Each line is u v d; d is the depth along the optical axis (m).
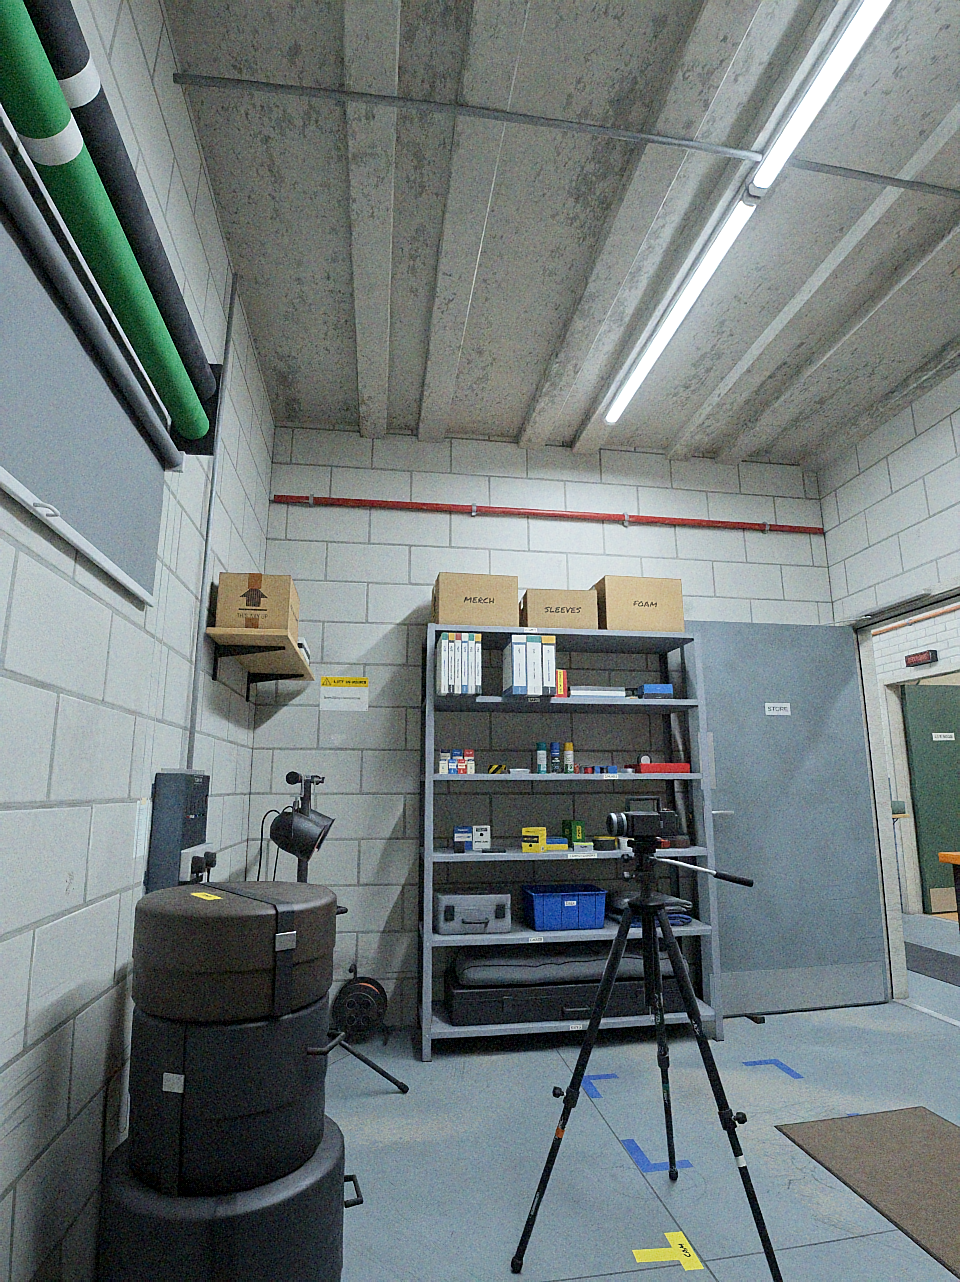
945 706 6.256
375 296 2.732
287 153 2.155
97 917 1.530
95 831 1.517
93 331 1.321
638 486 4.076
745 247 2.554
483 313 2.943
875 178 2.123
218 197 2.320
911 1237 1.623
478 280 2.744
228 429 2.703
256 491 3.338
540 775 3.170
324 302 2.865
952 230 2.371
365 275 2.614
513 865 3.514
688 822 3.699
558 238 2.524
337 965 3.290
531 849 3.149
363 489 3.811
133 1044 1.267
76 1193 1.396
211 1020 1.207
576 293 2.806
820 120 2.027
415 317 2.966
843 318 2.945
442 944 2.954
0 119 1.020
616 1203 1.834
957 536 3.185
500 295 2.831
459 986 3.038
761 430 3.781
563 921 3.145
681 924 3.207
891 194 2.237
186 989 1.212
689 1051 2.931
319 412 3.732
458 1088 2.588
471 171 2.155
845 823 3.651
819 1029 3.151
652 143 2.025
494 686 3.693
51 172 1.062
